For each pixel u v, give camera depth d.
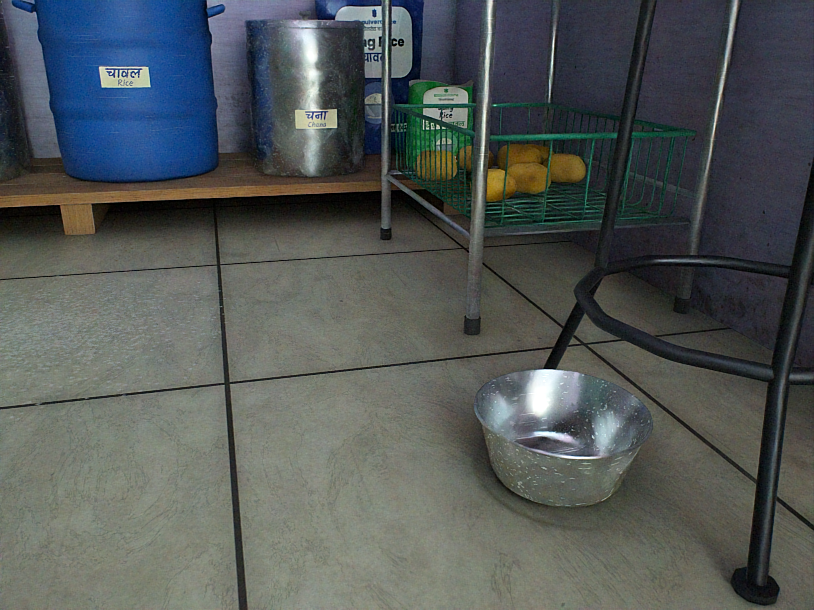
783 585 0.438
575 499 0.496
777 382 0.424
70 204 1.174
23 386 0.675
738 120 0.797
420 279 0.993
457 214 1.371
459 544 0.470
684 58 0.877
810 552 0.467
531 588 0.433
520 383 0.588
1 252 1.092
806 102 0.704
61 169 1.370
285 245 1.149
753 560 0.429
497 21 1.419
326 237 1.199
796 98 0.715
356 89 1.318
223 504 0.508
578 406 0.587
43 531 0.477
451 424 0.618
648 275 0.989
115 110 1.191
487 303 0.905
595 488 0.492
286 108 1.274
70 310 0.864
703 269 0.876
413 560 0.455
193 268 1.028
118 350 0.755
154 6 1.164
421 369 0.721
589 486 0.489
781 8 0.724
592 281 0.586
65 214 1.177
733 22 0.755
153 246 1.134
